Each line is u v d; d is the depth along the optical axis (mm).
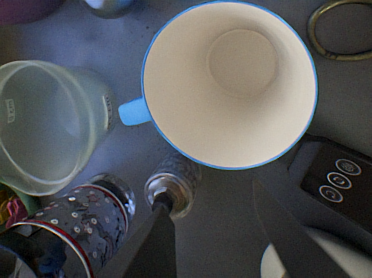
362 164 171
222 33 235
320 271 52
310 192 181
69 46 316
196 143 167
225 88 244
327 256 53
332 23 210
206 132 180
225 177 249
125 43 287
